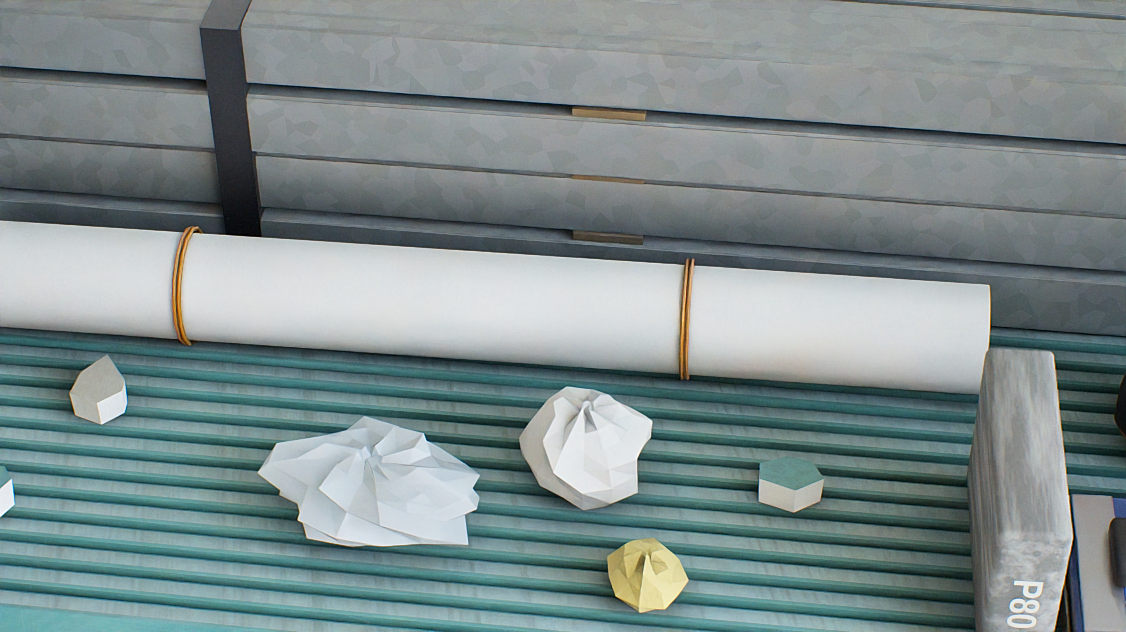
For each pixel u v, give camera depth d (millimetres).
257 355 969
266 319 945
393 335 942
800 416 938
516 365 968
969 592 863
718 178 947
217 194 992
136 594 865
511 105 945
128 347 975
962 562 875
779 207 957
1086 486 906
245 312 945
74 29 944
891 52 916
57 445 928
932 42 921
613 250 979
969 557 878
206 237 956
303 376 959
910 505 900
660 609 858
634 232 976
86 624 859
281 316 943
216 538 888
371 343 947
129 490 908
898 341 919
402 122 949
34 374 961
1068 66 908
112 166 989
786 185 944
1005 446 822
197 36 939
